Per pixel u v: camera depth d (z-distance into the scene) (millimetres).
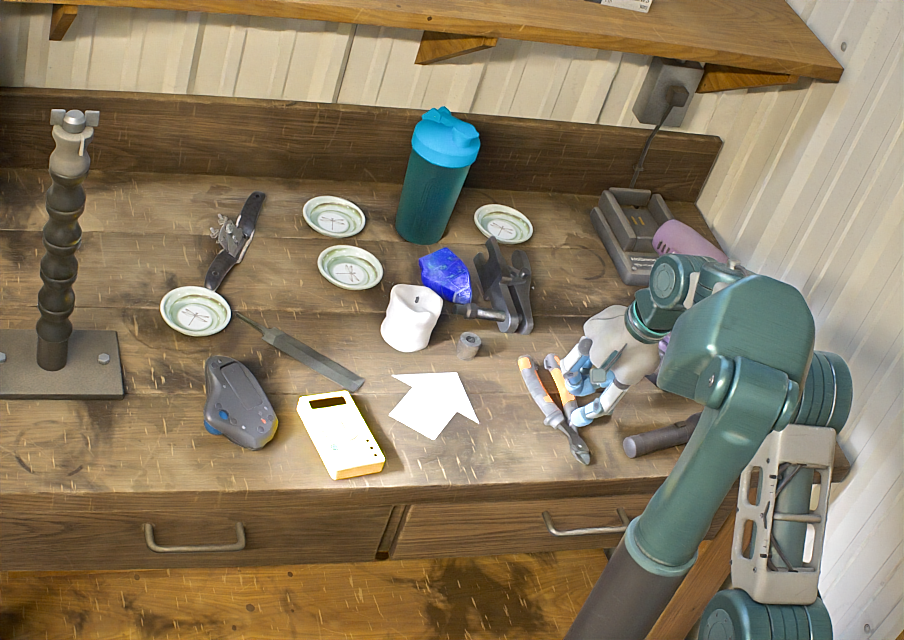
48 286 1510
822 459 1293
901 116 1856
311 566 2336
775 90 2160
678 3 1893
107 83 1887
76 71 1852
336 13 1606
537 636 2354
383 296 1907
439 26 1662
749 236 2244
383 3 1635
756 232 2192
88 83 1877
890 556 1868
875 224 1895
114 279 1777
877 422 1914
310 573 2323
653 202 2202
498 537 1851
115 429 1578
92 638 2087
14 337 1626
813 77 1892
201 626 2171
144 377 1658
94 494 1500
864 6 1934
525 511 1823
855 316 1969
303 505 1617
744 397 765
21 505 1480
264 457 1614
